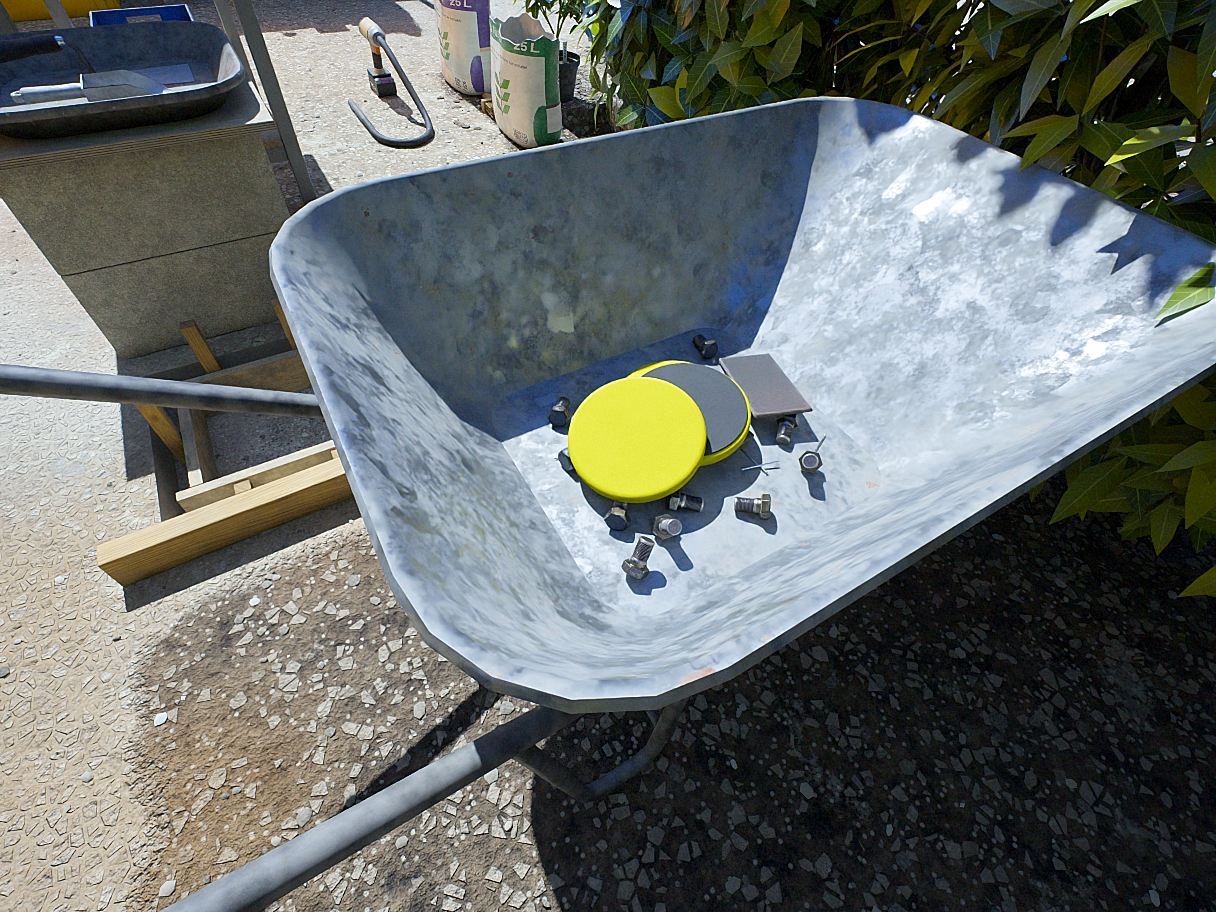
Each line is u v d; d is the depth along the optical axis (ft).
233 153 3.794
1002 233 2.487
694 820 2.569
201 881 2.353
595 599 1.994
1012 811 2.648
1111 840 2.592
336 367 1.544
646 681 1.004
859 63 3.713
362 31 7.422
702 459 2.271
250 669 2.904
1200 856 2.567
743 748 2.770
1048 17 2.649
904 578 3.410
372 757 2.673
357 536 3.427
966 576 3.438
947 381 2.444
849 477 2.426
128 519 3.431
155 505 3.503
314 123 7.225
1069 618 3.291
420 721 2.782
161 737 2.687
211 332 4.484
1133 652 3.164
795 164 2.962
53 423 3.884
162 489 3.675
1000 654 3.133
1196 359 1.703
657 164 2.636
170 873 2.365
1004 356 2.358
